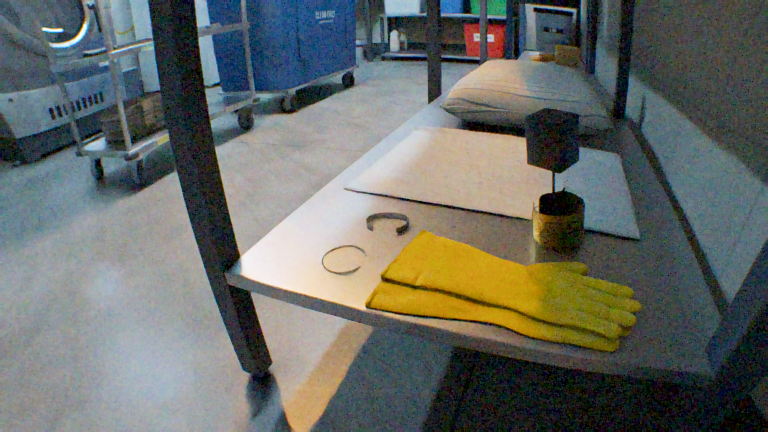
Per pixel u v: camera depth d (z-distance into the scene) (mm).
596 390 574
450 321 416
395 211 630
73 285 858
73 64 1185
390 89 2645
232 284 511
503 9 3358
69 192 1443
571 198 532
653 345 352
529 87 937
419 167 770
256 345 596
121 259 966
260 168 1480
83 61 1153
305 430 551
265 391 616
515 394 592
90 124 2296
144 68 3605
